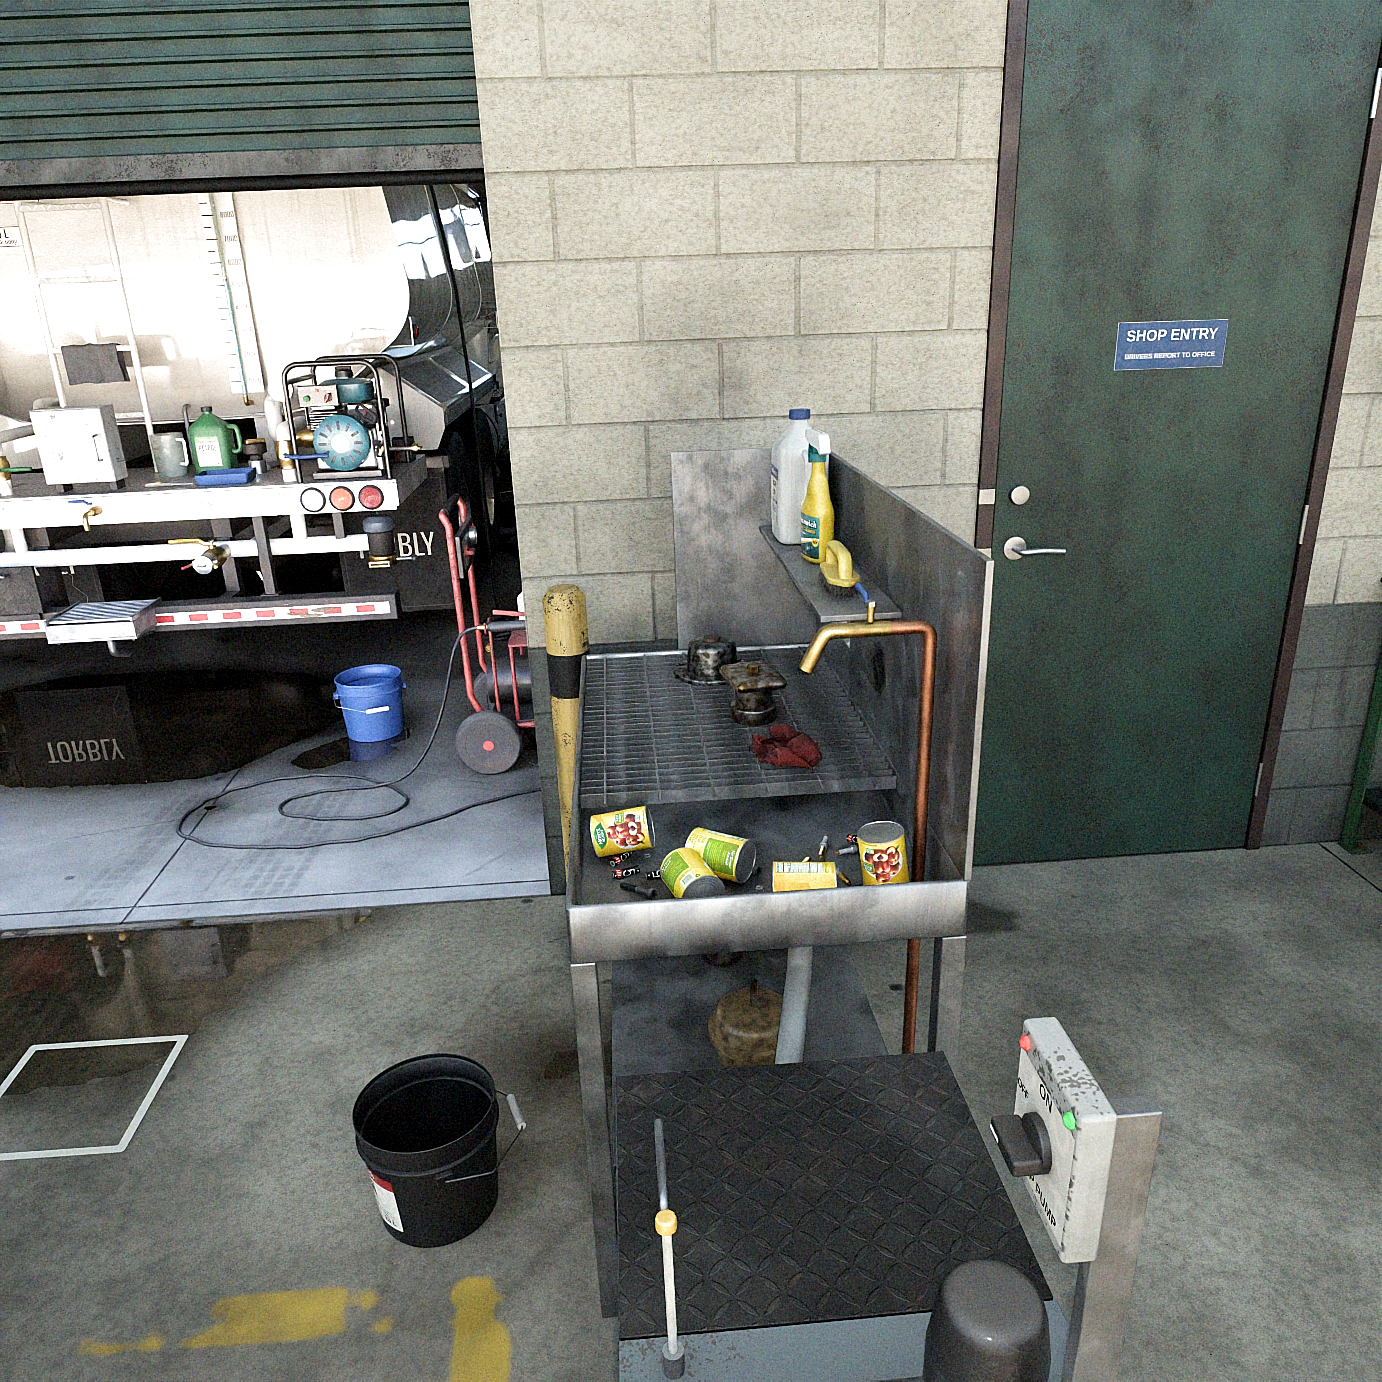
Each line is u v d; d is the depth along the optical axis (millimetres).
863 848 1695
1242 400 2822
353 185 2702
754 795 1952
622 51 2429
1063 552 2871
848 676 2345
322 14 2575
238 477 4369
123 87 2588
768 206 2569
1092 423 2816
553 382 2680
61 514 4295
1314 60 2536
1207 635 3062
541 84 2440
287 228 4730
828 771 2012
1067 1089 802
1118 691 3105
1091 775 3199
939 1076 1528
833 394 2741
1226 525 2945
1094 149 2574
